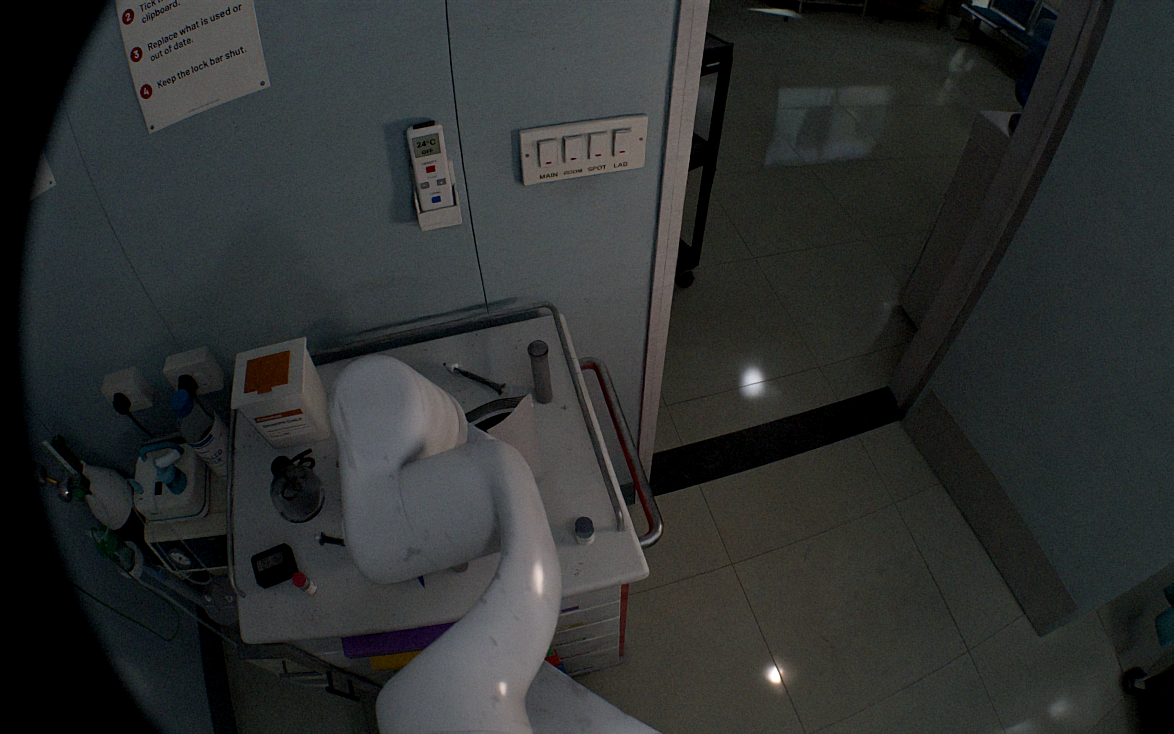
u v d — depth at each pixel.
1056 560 1.480
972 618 1.637
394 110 0.698
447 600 0.720
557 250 0.992
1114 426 1.226
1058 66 1.148
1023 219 1.375
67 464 0.638
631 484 1.738
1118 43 0.914
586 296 1.099
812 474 1.969
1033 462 1.532
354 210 0.785
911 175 3.208
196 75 0.513
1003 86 4.472
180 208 0.636
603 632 1.047
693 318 2.365
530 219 0.924
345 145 0.703
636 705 1.440
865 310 2.478
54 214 0.493
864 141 3.386
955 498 1.904
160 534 0.803
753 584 1.708
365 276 0.881
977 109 4.001
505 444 0.383
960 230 2.031
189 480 0.818
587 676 1.483
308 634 0.645
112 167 0.521
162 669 0.899
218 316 0.802
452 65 0.684
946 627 1.620
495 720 0.236
